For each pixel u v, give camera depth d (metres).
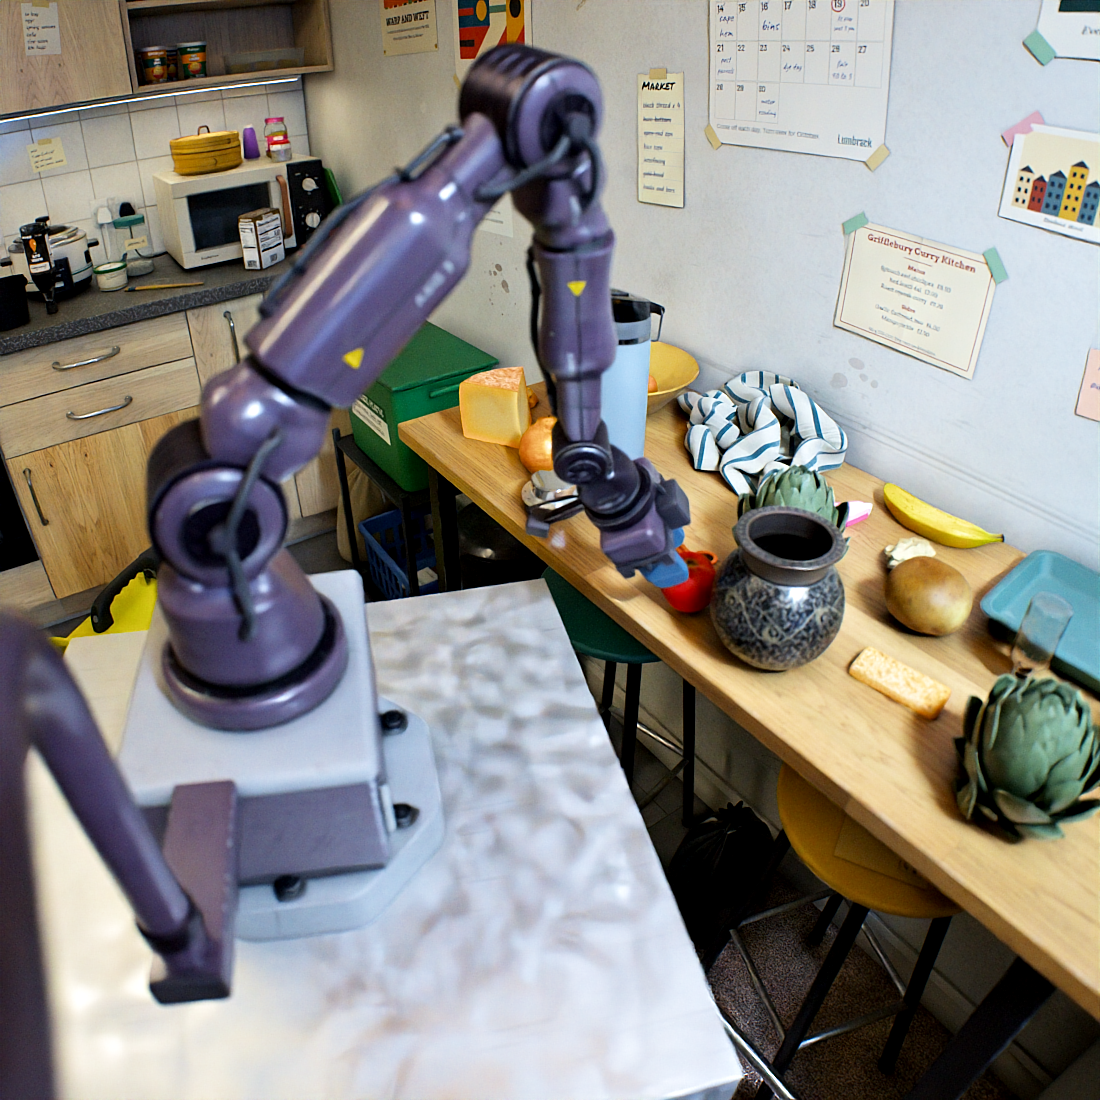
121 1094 0.410
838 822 0.821
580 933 0.509
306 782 0.446
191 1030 0.448
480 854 0.574
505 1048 0.438
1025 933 0.452
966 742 0.558
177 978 0.328
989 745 0.512
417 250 0.415
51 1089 0.087
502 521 0.995
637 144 1.231
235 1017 0.457
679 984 0.468
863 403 1.000
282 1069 0.427
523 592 0.866
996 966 0.991
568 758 0.656
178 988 0.327
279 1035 0.447
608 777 0.635
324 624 0.515
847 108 0.883
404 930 0.517
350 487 2.314
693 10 1.038
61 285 1.932
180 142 2.042
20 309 1.782
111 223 2.283
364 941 0.510
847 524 0.908
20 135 2.045
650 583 0.840
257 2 2.127
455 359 1.766
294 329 0.412
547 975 0.482
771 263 1.071
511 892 0.543
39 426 1.882
